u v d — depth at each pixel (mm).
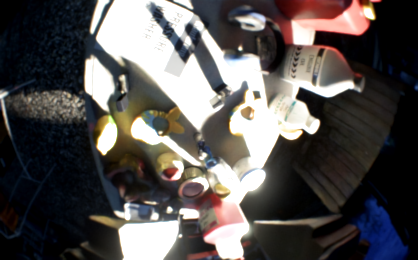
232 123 353
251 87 340
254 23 196
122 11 164
